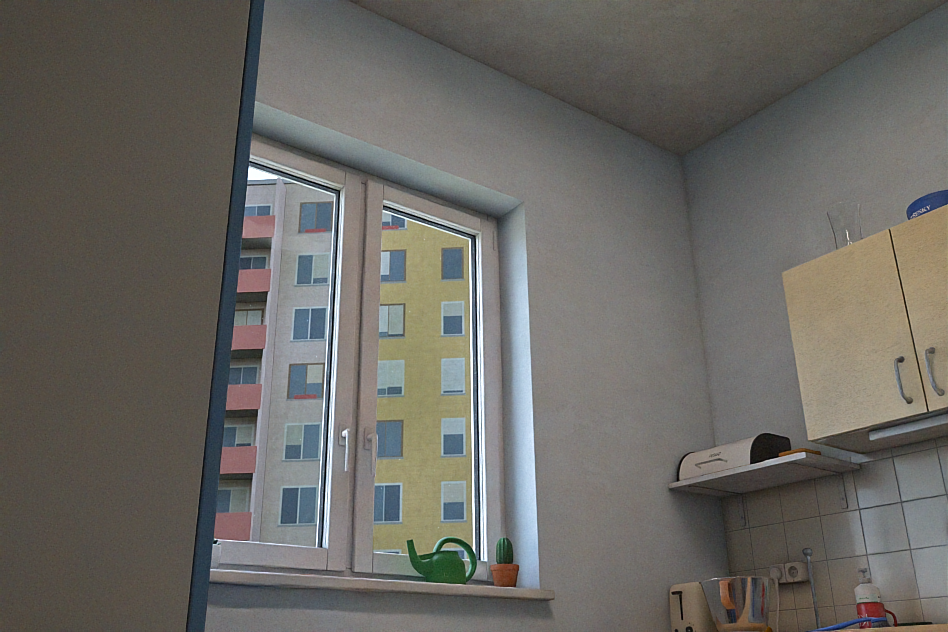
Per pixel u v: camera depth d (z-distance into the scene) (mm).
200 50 895
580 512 3013
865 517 2986
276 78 2815
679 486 3261
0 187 734
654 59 3430
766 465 2976
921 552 2812
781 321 3436
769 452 3130
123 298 767
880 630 2236
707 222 3855
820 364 2893
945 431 2779
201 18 908
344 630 2373
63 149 777
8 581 650
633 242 3655
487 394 3111
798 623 3098
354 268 2937
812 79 3559
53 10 812
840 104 3432
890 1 3156
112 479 715
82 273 753
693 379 3610
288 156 2919
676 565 3212
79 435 711
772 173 3626
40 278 731
